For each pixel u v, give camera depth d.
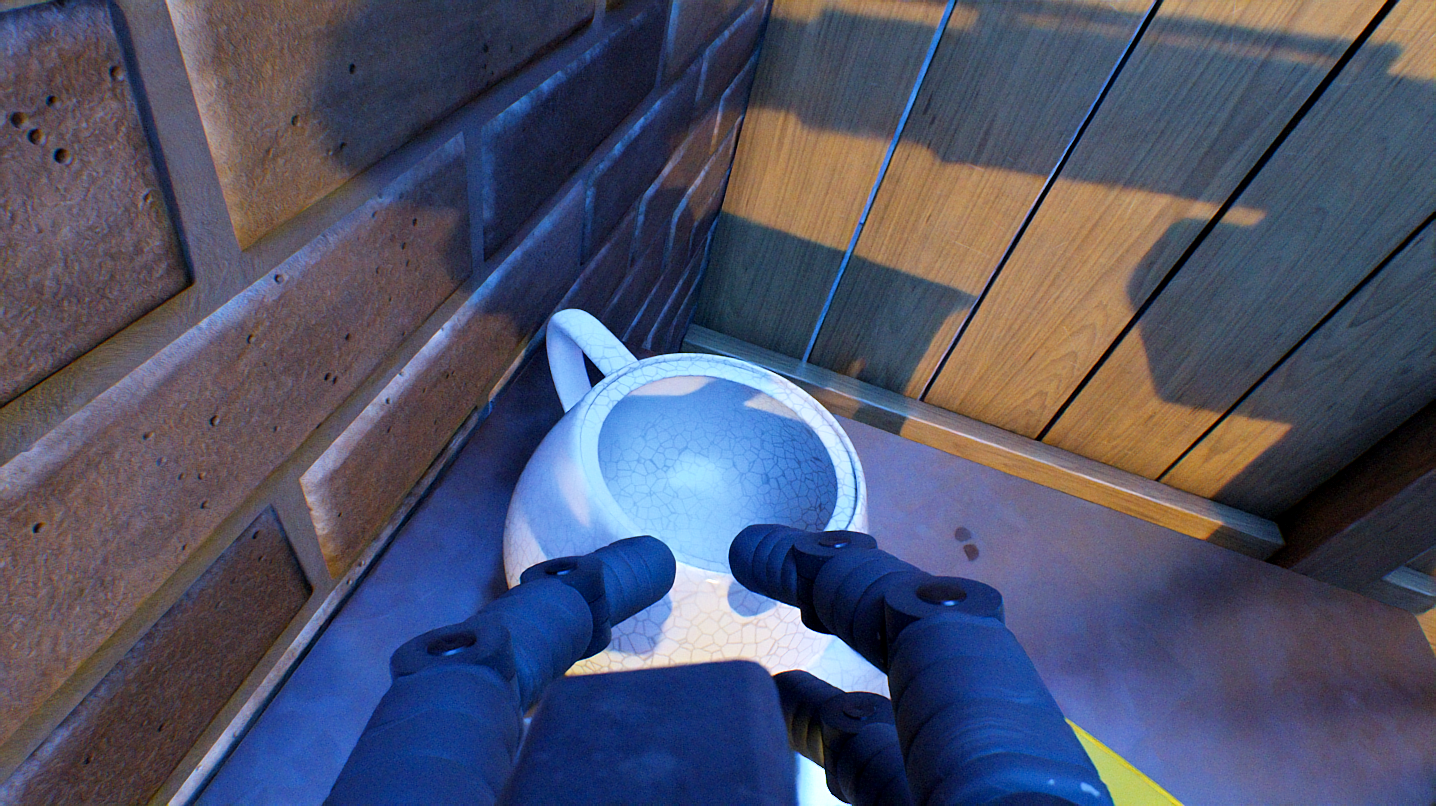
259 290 0.167
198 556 0.181
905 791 0.124
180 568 0.176
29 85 0.105
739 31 0.596
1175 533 0.368
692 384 0.284
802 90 0.729
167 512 0.162
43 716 0.151
